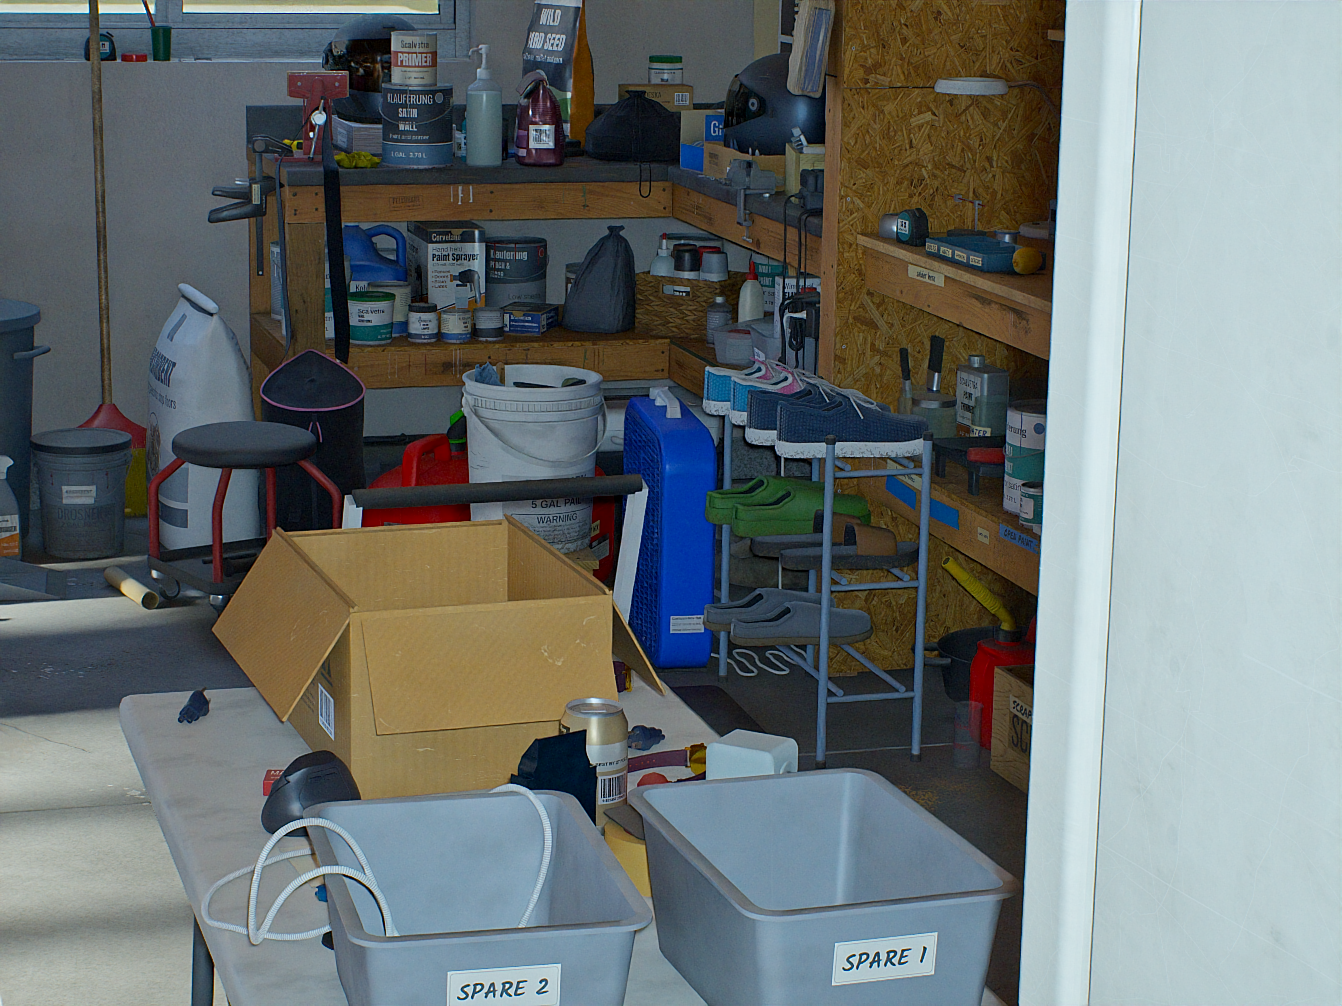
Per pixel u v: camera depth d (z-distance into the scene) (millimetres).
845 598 6018
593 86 7343
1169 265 935
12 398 6978
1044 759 1047
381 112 6950
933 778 5398
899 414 5457
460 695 2833
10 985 4327
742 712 5760
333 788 2776
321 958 2456
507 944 2145
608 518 6811
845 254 5857
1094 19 980
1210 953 928
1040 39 5880
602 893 2281
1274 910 886
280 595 3026
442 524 3214
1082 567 1011
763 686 5982
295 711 3090
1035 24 5870
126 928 4565
